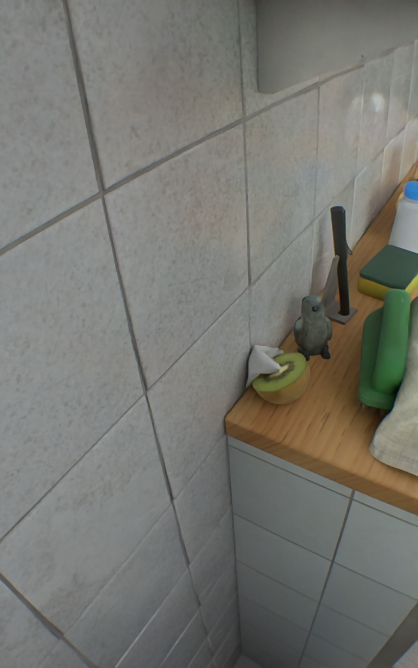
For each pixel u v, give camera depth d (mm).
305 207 497
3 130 184
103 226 253
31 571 284
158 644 531
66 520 302
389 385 420
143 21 227
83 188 233
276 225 446
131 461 350
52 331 244
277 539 577
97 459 312
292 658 867
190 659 681
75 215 234
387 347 416
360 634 621
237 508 585
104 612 386
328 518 483
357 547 486
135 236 279
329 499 462
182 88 271
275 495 515
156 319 323
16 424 240
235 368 465
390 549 455
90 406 290
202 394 419
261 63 328
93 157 234
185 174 301
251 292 443
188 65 269
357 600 561
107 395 301
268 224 430
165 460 397
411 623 523
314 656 789
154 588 464
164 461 397
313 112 444
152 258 299
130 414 331
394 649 593
